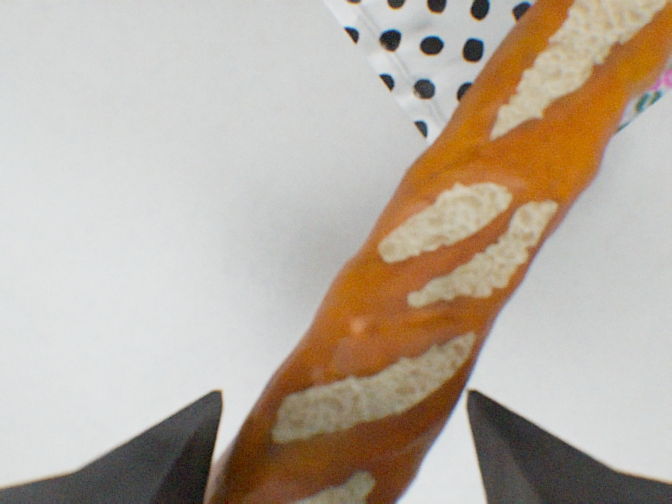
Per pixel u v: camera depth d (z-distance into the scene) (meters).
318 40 0.202
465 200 0.119
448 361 0.116
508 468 0.099
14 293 0.221
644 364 0.210
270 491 0.113
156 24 0.204
